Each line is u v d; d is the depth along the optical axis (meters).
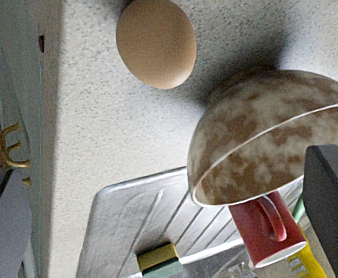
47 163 0.407
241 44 0.323
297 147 0.417
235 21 0.298
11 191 0.120
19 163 0.904
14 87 0.896
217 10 0.282
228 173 0.416
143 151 0.411
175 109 0.368
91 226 0.518
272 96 0.302
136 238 0.647
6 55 0.913
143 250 0.726
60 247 0.551
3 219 0.113
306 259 0.931
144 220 0.594
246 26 0.307
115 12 0.250
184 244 0.796
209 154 0.312
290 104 0.294
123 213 0.538
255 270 1.334
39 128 0.675
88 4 0.238
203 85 0.352
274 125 0.289
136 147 0.399
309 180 0.126
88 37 0.259
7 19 0.775
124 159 0.411
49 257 0.573
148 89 0.328
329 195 0.111
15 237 0.120
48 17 0.273
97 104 0.320
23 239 0.126
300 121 0.408
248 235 0.622
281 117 0.290
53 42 0.274
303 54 0.369
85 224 0.516
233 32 0.307
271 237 0.597
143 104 0.343
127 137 0.378
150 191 0.515
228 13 0.288
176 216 0.635
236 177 0.419
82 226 0.517
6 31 0.826
